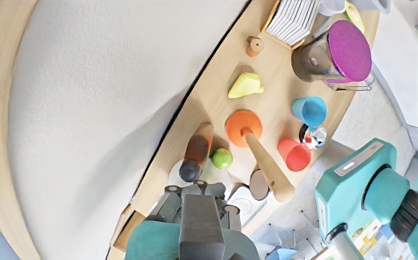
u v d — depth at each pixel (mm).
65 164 106
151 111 263
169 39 164
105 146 169
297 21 252
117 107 152
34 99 52
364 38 178
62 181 108
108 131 159
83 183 152
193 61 312
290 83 394
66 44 56
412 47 334
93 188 186
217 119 434
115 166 234
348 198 305
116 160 226
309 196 1290
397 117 997
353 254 223
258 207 484
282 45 371
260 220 502
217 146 451
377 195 248
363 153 318
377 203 240
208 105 427
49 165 84
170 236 67
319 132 368
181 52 223
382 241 1225
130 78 144
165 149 466
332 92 385
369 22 295
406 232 113
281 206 1332
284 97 405
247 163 456
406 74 551
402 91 717
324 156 545
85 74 84
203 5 172
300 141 419
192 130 446
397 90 781
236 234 80
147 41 129
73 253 180
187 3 138
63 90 72
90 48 75
